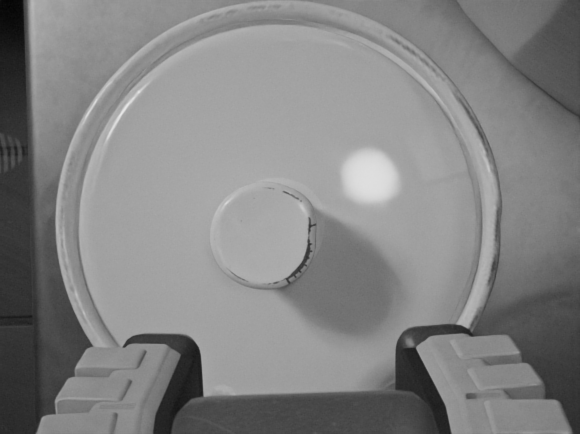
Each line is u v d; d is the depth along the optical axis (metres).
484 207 0.252
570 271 0.315
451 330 0.180
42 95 0.326
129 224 0.254
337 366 0.252
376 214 0.251
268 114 0.252
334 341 0.252
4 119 1.245
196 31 0.256
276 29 0.253
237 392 0.253
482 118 0.316
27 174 1.244
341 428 0.085
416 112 0.250
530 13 0.254
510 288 0.316
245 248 0.233
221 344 0.253
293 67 0.252
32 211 0.327
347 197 0.251
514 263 0.316
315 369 0.252
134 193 0.254
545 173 0.315
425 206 0.250
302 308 0.252
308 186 0.252
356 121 0.251
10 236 1.246
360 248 0.251
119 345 0.260
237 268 0.233
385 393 0.090
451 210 0.250
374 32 0.251
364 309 0.251
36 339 0.327
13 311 1.247
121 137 0.255
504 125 0.316
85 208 0.255
